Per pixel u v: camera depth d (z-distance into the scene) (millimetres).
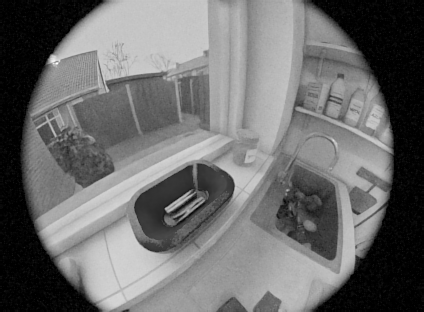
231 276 228
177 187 206
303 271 180
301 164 665
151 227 131
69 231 88
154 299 152
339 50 153
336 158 276
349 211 285
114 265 91
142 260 111
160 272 100
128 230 148
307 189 655
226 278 223
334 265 140
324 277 128
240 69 239
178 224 161
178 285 203
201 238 150
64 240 72
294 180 728
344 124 289
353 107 242
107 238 125
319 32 209
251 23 162
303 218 535
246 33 185
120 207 161
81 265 66
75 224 103
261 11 123
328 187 506
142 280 85
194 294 182
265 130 317
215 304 154
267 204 446
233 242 327
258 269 233
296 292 131
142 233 108
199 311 136
